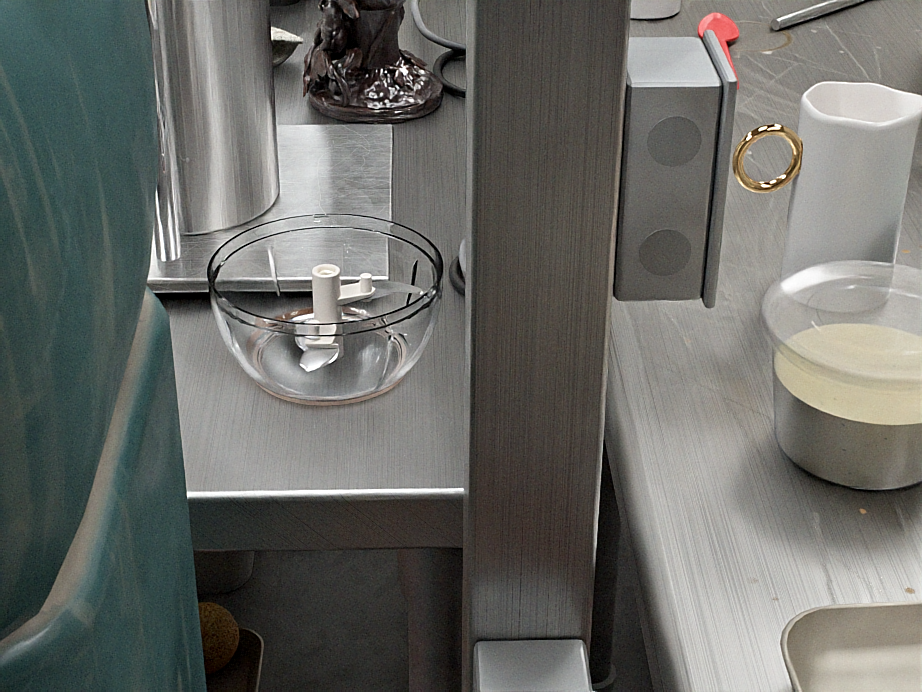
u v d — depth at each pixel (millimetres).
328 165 1113
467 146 685
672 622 728
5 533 358
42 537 372
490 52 611
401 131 1205
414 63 1246
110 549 430
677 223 655
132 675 456
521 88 619
